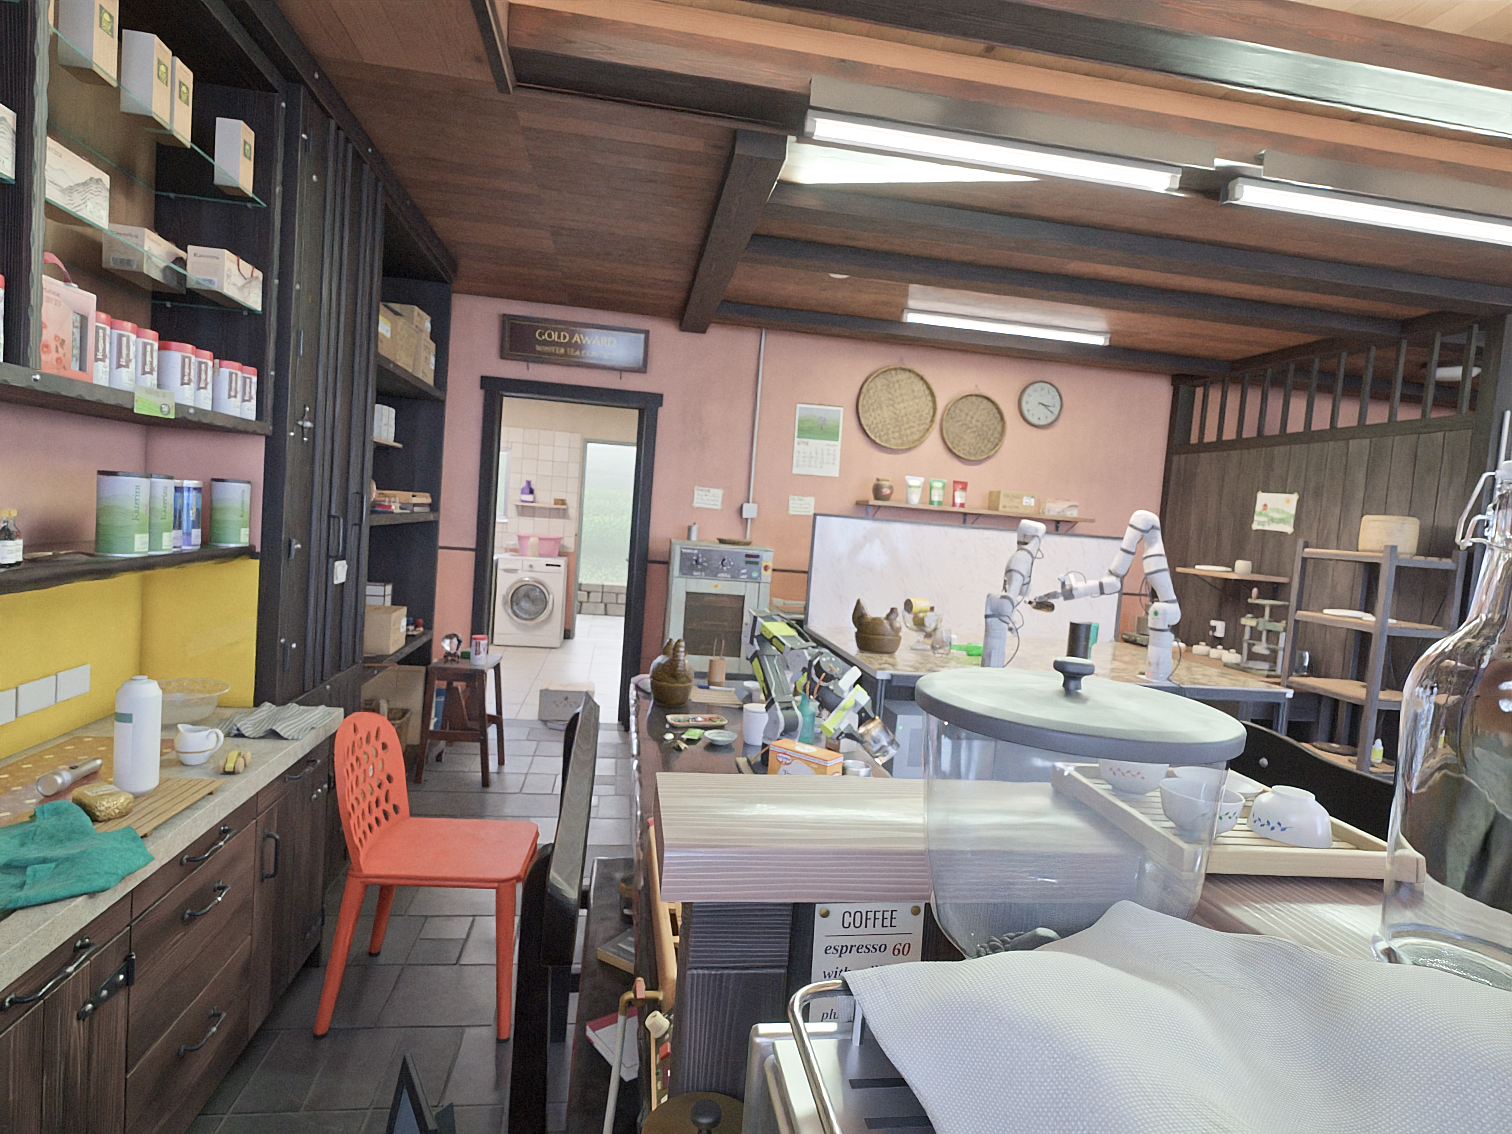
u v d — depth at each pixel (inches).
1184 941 16.06
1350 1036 12.06
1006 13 74.44
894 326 184.85
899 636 148.01
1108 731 17.18
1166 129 97.59
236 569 91.05
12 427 69.66
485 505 194.85
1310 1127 10.92
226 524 86.89
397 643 145.72
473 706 169.11
